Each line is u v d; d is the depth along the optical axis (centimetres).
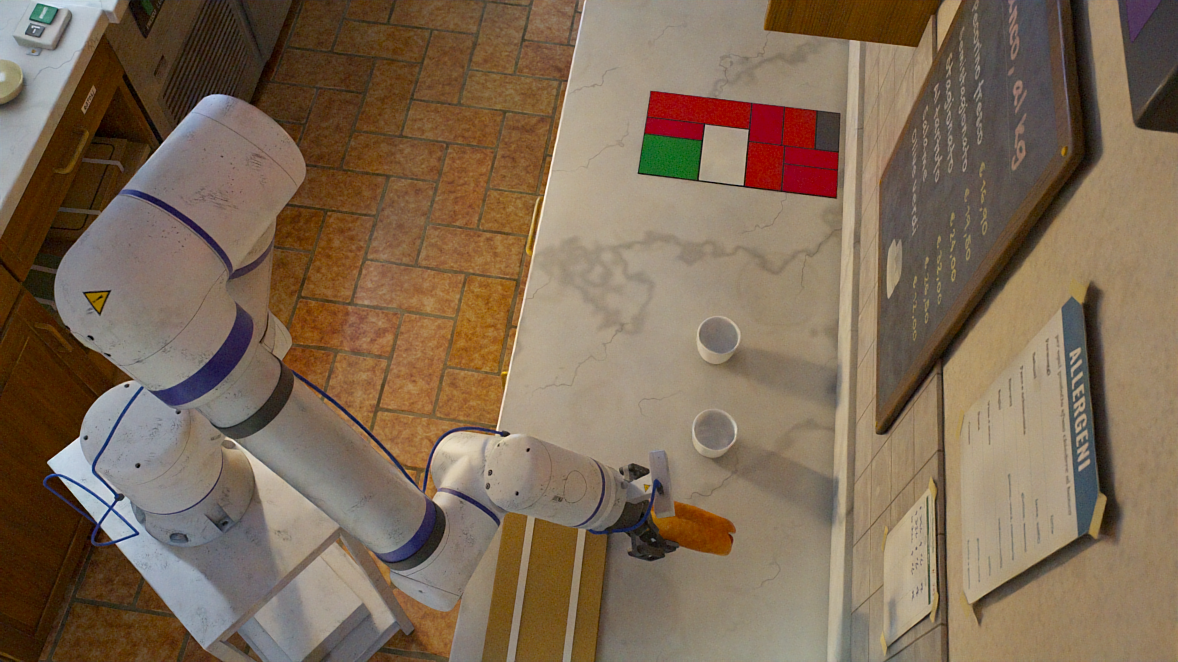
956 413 117.2
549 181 198.8
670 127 204.7
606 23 218.6
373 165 313.1
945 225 124.4
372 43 336.9
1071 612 81.7
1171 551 68.5
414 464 266.9
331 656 229.3
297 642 220.9
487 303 289.9
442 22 341.3
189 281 98.9
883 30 156.7
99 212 242.8
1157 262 75.8
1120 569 74.9
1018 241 100.9
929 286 127.7
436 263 296.3
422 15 342.8
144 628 247.2
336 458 116.9
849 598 151.4
